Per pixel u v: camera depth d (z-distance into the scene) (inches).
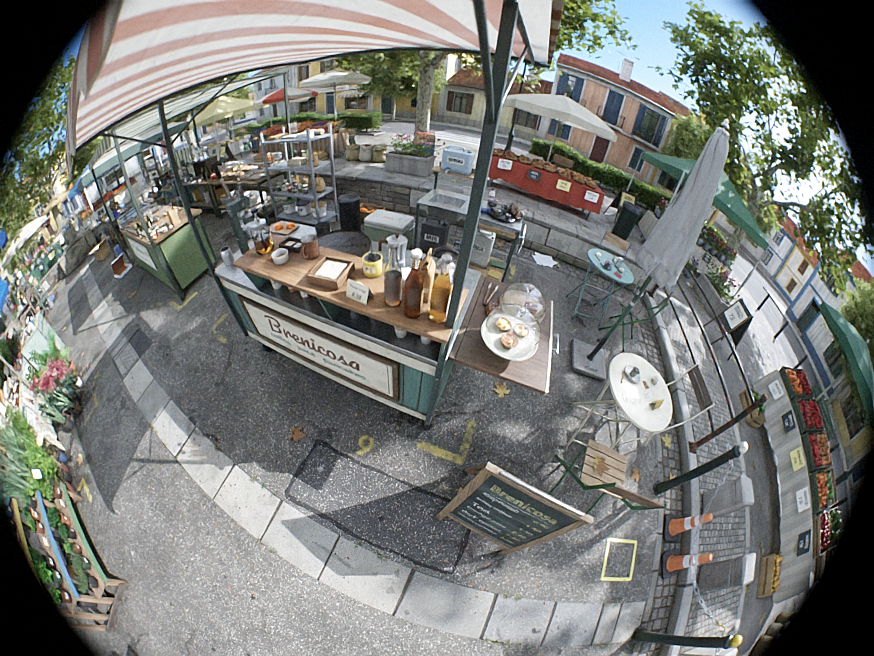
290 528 49.72
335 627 34.85
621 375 55.19
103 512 28.78
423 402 58.77
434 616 39.69
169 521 39.72
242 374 75.96
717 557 32.92
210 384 71.27
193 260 95.62
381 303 38.16
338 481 60.01
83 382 53.34
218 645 20.94
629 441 66.99
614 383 53.45
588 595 40.59
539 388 42.13
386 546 50.76
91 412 47.83
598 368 89.21
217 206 143.76
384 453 66.61
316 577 42.85
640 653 21.81
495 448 70.04
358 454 65.54
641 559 44.68
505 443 71.18
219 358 78.38
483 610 40.84
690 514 48.02
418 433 71.38
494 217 95.55
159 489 44.40
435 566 48.40
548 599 41.56
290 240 47.69
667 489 54.96
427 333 35.27
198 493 48.47
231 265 56.84
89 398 50.74
